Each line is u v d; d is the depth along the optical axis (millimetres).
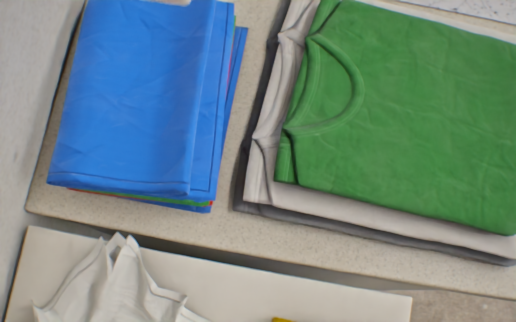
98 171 553
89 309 577
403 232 569
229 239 604
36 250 600
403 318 586
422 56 595
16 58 535
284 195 578
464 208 550
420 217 570
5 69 517
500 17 668
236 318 585
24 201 614
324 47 601
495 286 594
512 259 580
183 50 597
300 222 594
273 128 604
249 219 610
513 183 558
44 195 614
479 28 622
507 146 573
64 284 583
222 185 618
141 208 612
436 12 671
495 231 545
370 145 572
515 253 560
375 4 630
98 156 557
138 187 556
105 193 583
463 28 622
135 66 598
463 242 563
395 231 569
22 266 595
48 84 622
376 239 592
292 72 619
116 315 575
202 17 594
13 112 550
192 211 610
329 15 607
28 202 612
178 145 554
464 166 566
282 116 607
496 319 1452
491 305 1461
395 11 606
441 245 585
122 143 571
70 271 585
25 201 617
